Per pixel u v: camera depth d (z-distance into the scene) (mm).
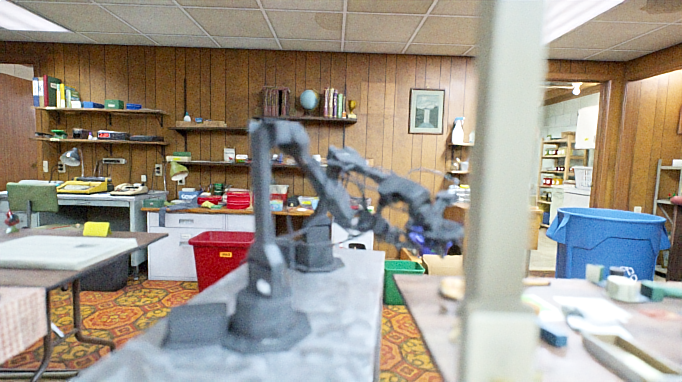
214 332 677
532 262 3936
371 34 2952
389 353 1975
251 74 3457
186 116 3387
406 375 1776
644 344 717
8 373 1640
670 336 755
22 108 4224
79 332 1364
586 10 2356
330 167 1079
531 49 344
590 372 613
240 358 633
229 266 2631
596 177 3610
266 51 3438
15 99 4126
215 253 2613
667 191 3581
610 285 971
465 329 367
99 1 2474
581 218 2374
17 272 1026
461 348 408
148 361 615
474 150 387
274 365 615
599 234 2292
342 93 3478
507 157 353
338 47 3320
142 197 3031
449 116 3503
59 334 1289
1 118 3957
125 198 2907
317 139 3516
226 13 2613
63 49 3428
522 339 360
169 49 3432
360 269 1175
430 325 772
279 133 674
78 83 3455
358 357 648
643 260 2243
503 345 359
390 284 2615
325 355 652
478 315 360
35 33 3188
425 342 706
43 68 3441
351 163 969
